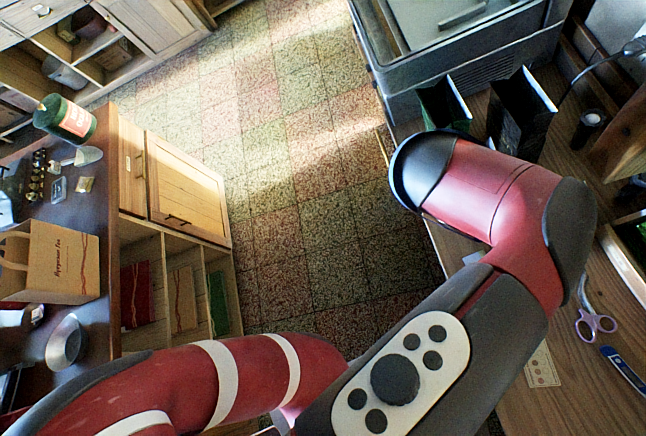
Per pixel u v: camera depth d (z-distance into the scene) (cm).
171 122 266.7
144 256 154.4
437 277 168.4
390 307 171.8
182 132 259.3
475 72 84.8
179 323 164.9
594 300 71.5
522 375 72.0
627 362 67.5
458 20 81.4
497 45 78.2
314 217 200.8
